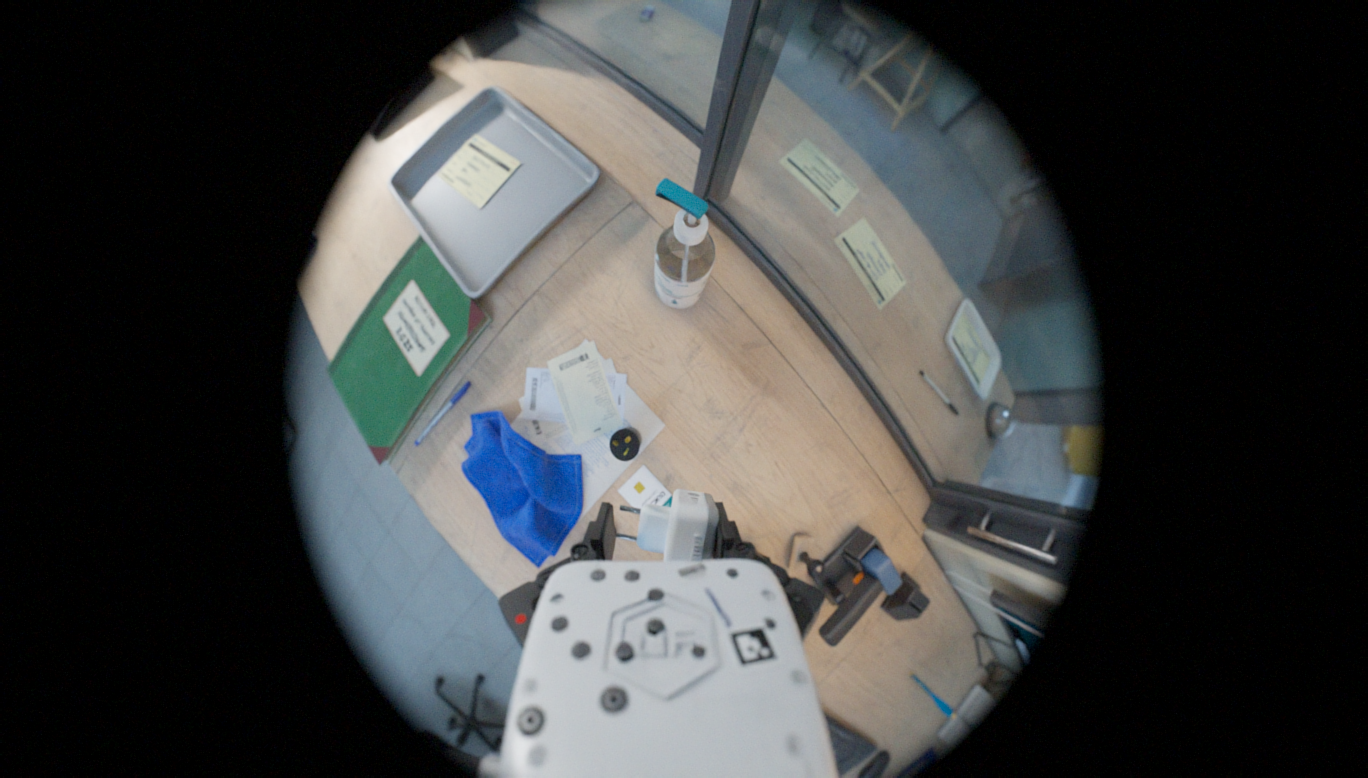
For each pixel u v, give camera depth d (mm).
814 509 468
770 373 461
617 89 436
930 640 508
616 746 52
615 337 433
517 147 409
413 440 386
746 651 82
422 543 1180
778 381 463
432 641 1160
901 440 466
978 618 521
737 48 188
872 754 491
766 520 457
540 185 416
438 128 362
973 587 446
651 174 443
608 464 428
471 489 399
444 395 395
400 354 365
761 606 101
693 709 63
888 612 473
